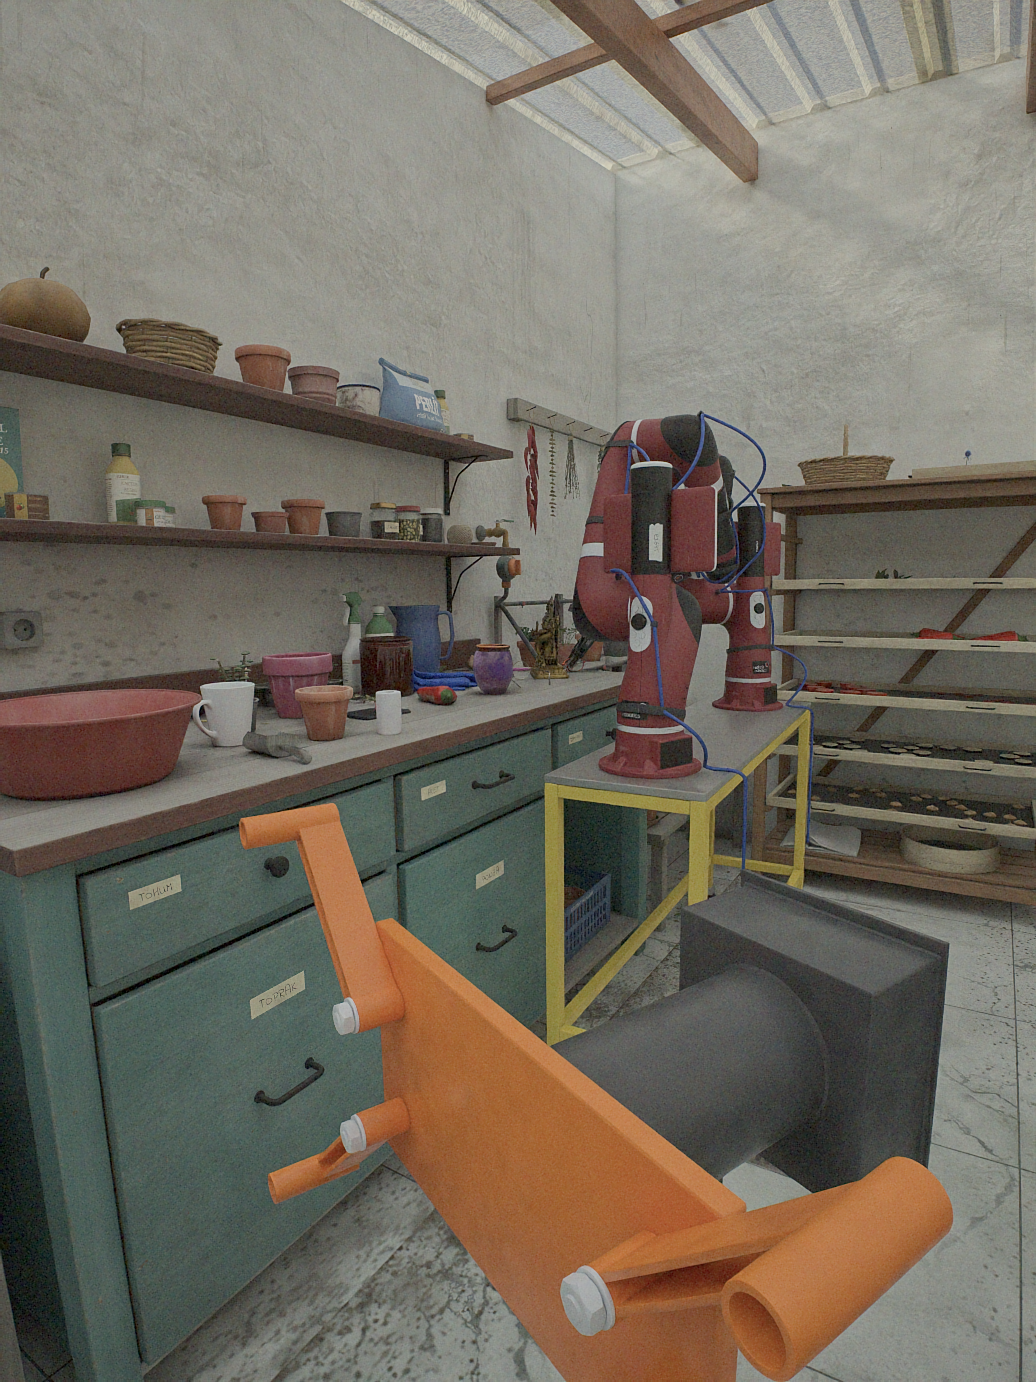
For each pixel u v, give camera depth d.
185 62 1.557
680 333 3.240
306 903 1.163
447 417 2.278
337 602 2.046
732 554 1.899
